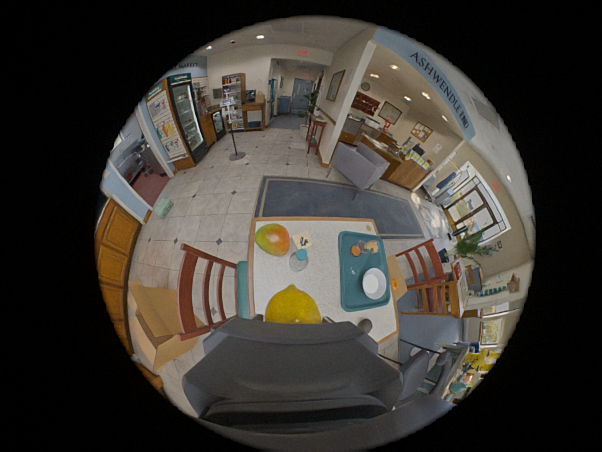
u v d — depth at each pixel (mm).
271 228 417
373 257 597
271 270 458
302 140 2575
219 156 1707
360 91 1705
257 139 2230
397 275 894
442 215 3299
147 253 638
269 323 64
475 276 1101
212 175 1460
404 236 1856
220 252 1058
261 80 1232
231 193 1399
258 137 2293
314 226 596
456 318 1319
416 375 394
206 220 1147
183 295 245
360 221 689
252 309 371
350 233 605
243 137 2206
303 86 2971
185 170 1369
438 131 1341
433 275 1676
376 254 610
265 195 1511
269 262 470
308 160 2125
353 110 2336
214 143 1918
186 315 222
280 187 1632
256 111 2081
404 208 2288
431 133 1571
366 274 504
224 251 1076
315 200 1668
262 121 2229
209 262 431
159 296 411
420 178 2337
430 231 2301
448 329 1175
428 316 1254
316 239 567
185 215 1072
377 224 1778
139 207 551
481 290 846
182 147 961
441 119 959
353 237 618
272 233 407
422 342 1018
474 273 1250
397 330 439
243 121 2050
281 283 446
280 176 1738
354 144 3171
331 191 1837
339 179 2050
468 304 870
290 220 579
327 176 1927
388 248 1624
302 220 595
